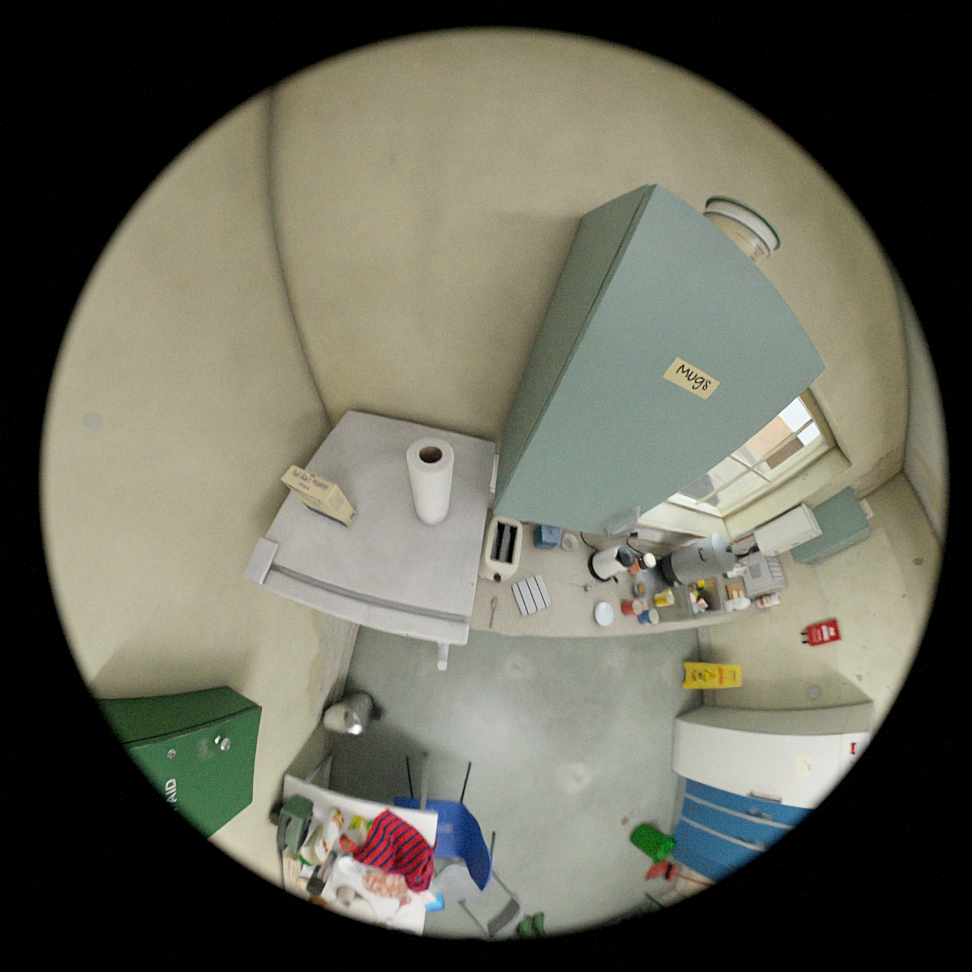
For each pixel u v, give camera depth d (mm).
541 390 337
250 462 437
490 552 880
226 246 157
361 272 360
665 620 1038
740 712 946
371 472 570
